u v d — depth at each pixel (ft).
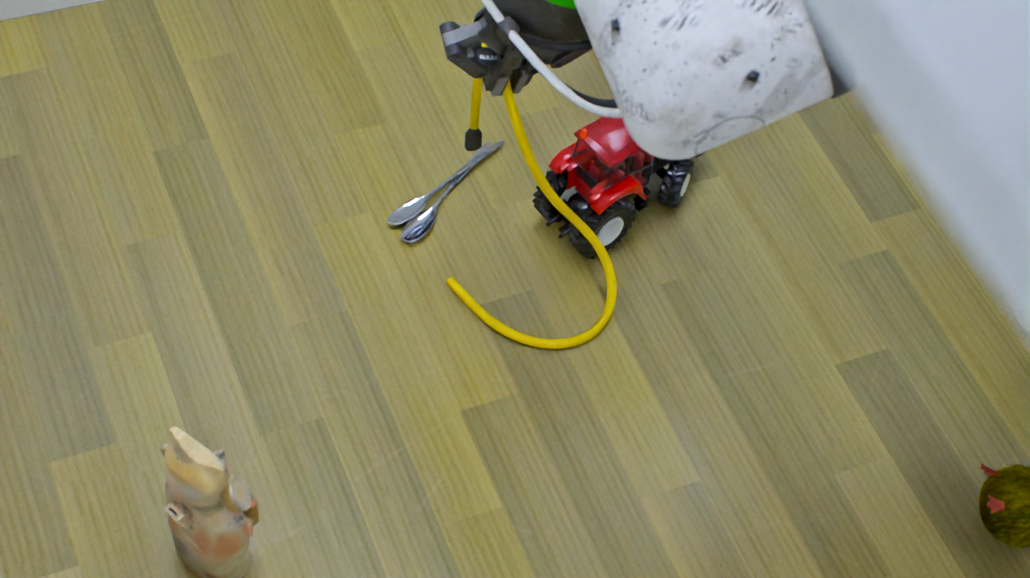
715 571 4.359
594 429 4.580
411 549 4.333
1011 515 4.338
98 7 5.347
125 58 5.233
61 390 4.534
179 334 4.662
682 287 4.879
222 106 5.151
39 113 5.081
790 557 4.399
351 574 4.281
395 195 5.000
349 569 4.289
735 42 3.240
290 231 4.895
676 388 4.676
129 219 4.878
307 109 5.169
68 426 4.472
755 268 4.938
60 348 4.610
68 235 4.830
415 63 5.312
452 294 4.807
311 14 5.400
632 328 4.783
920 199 5.135
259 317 4.714
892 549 4.435
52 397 4.520
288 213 4.932
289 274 4.806
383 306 4.765
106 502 4.352
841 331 4.829
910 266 4.983
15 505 4.330
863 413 4.673
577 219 4.724
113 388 4.548
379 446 4.501
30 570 4.231
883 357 4.787
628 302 4.835
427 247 4.897
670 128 3.308
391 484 4.438
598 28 3.366
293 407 4.553
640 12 3.283
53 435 4.454
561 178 4.840
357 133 5.128
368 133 5.132
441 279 4.834
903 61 0.874
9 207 4.872
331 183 5.009
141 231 4.856
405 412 4.568
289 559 4.293
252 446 4.475
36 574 4.226
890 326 4.851
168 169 4.994
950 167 0.859
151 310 4.702
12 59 5.195
